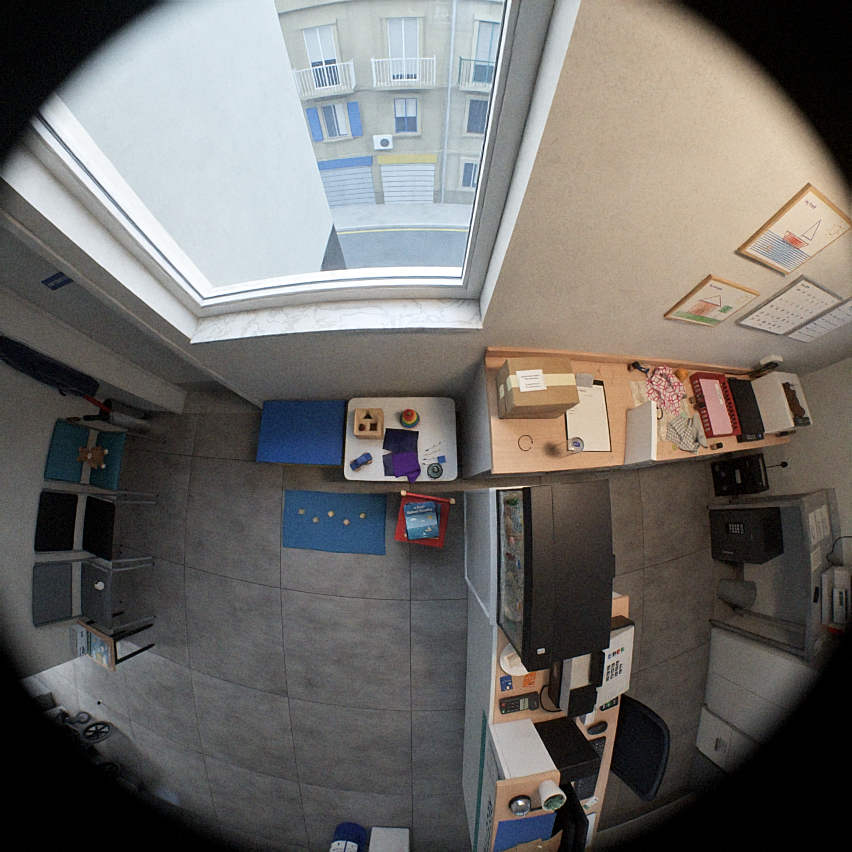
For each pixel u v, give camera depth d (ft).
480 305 3.159
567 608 2.179
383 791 3.508
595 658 2.376
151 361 4.890
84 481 4.550
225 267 3.660
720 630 4.238
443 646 4.962
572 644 2.048
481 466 4.018
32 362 2.551
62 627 2.941
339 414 5.383
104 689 3.682
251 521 5.789
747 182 0.937
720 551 4.964
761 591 4.005
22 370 2.387
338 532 5.763
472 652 4.214
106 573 3.850
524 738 2.242
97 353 3.802
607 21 0.489
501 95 1.121
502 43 0.838
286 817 2.966
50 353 2.761
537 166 1.315
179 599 5.018
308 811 3.118
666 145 0.958
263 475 6.141
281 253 5.493
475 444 4.497
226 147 2.908
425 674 4.731
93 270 1.626
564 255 2.026
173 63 1.431
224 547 5.554
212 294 3.060
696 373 3.544
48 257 1.248
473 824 2.152
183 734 3.626
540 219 1.715
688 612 4.784
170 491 5.920
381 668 4.775
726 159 0.874
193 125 2.147
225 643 4.755
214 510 5.829
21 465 2.918
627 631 2.628
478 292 3.095
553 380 3.009
